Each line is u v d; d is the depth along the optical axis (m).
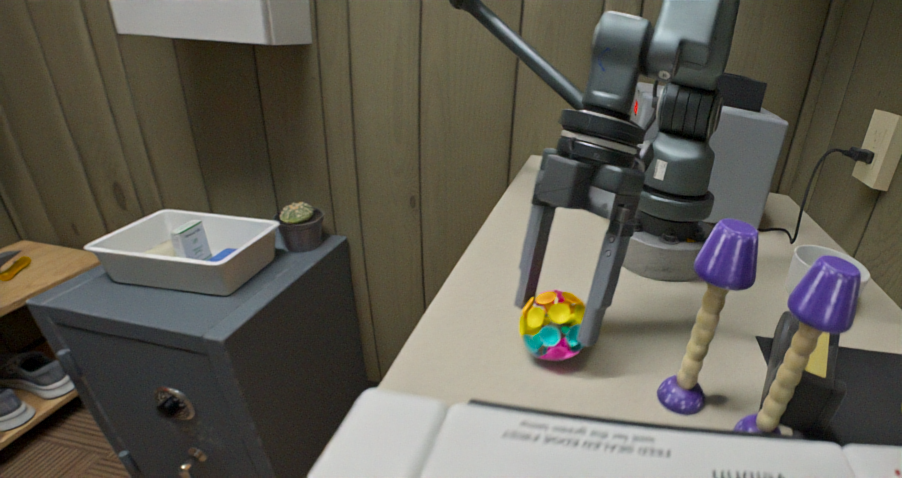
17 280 0.979
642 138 0.348
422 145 1.012
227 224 0.935
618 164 0.340
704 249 0.315
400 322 1.247
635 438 0.244
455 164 1.032
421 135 1.001
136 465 0.915
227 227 0.937
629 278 0.563
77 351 0.750
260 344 0.819
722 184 0.728
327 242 1.077
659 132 0.544
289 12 0.814
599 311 0.365
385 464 0.203
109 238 0.782
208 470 0.903
